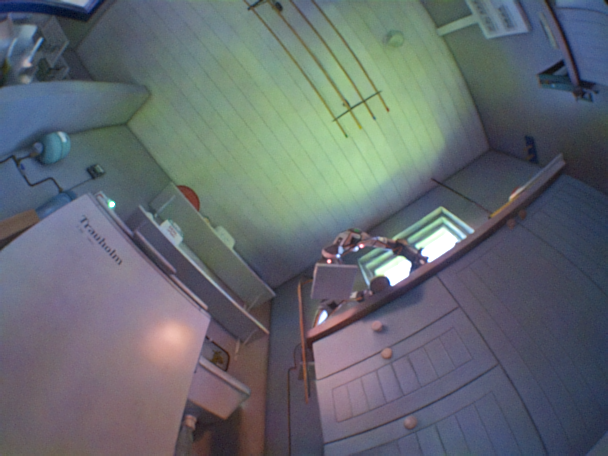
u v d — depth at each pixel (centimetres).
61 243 34.0
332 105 171.1
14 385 14.5
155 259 55.5
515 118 129.3
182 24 134.1
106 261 42.5
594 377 20.8
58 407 19.4
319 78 161.6
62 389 21.8
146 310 45.8
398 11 134.7
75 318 30.5
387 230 202.3
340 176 197.1
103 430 23.6
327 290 81.6
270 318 210.9
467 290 63.6
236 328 154.3
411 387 53.9
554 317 38.7
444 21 125.7
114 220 49.6
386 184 200.9
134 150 161.7
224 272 177.0
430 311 67.4
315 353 83.2
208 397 86.2
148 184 159.9
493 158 174.0
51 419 17.2
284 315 202.4
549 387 29.5
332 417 60.2
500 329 48.6
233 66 154.3
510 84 112.5
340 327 85.2
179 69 151.1
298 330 178.2
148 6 121.0
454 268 72.4
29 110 56.9
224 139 179.2
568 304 37.3
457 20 113.1
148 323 44.5
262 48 149.4
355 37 146.8
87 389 25.7
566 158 97.2
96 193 107.5
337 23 141.6
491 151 182.2
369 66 157.4
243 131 177.3
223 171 190.6
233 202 203.0
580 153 81.7
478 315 55.7
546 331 38.5
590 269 36.0
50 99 66.0
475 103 165.8
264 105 169.3
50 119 76.9
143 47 138.2
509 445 27.5
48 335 24.4
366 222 216.3
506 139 154.5
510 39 84.1
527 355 38.8
